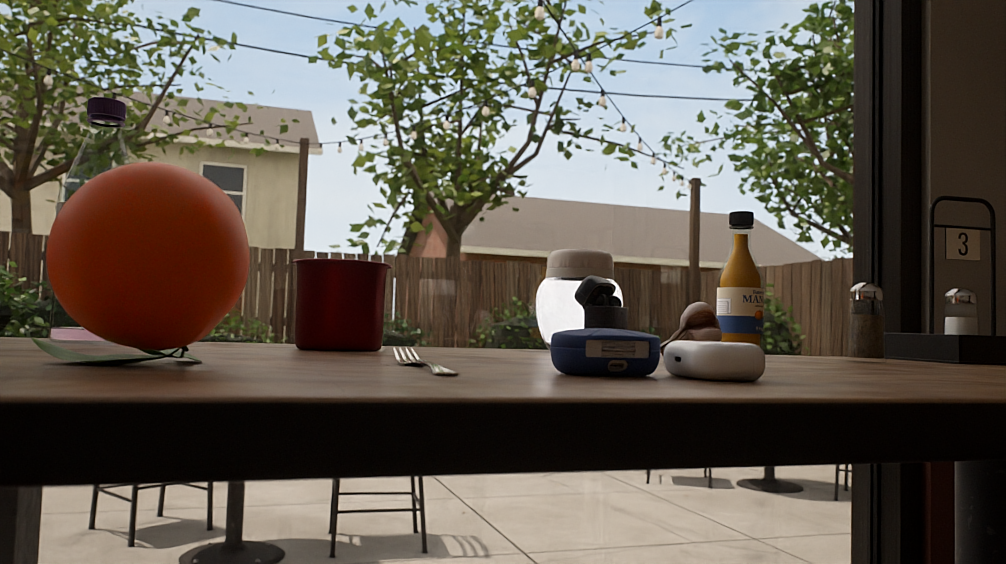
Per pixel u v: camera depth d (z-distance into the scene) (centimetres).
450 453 29.0
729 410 32.8
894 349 101.8
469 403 29.4
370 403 28.3
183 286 37.8
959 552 76.2
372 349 70.3
